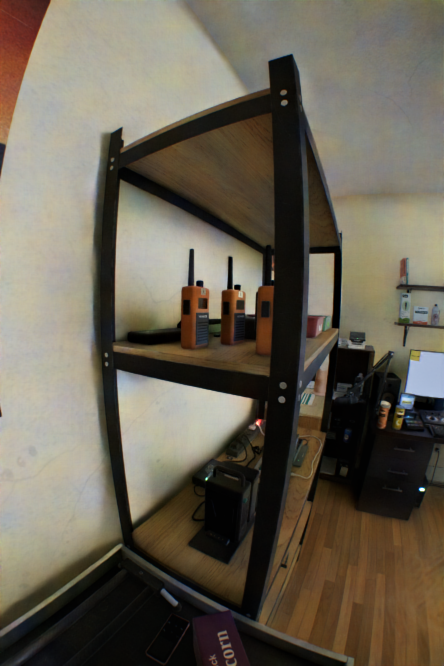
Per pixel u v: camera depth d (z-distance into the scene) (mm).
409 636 647
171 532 566
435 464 1751
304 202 263
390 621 747
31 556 349
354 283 2027
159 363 396
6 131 269
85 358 462
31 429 371
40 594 350
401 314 1737
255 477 568
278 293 288
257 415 1295
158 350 406
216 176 506
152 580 384
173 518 616
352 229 1972
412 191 1624
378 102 847
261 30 589
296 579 1090
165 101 541
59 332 411
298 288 275
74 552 432
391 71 654
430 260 1675
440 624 648
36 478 375
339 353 2123
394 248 1815
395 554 1136
